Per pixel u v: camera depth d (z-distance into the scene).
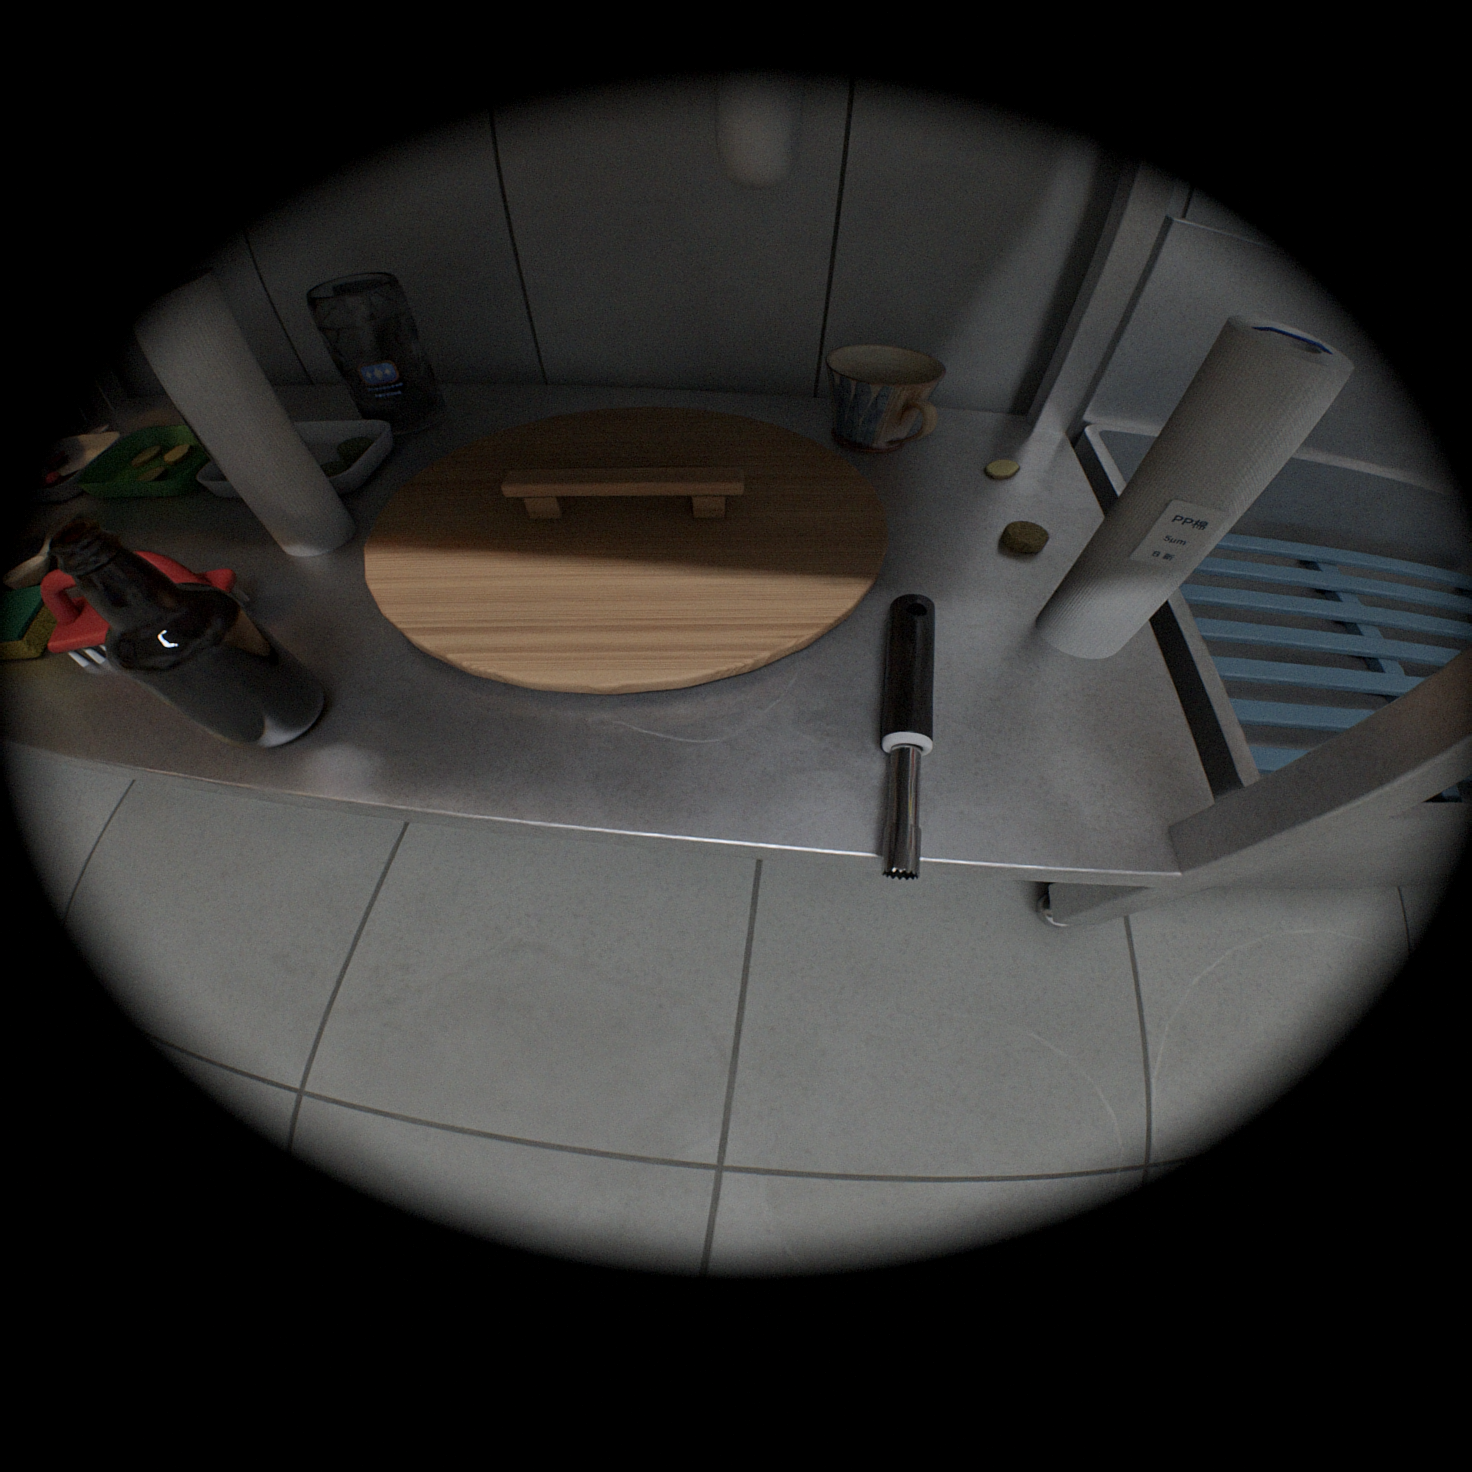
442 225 0.537
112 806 0.527
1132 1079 0.408
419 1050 0.416
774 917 0.491
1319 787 0.240
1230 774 0.374
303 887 0.491
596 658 0.384
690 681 0.381
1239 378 0.246
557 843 0.527
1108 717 0.393
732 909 0.495
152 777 0.359
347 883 0.496
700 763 0.365
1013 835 0.340
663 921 0.487
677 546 0.454
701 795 0.352
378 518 0.472
